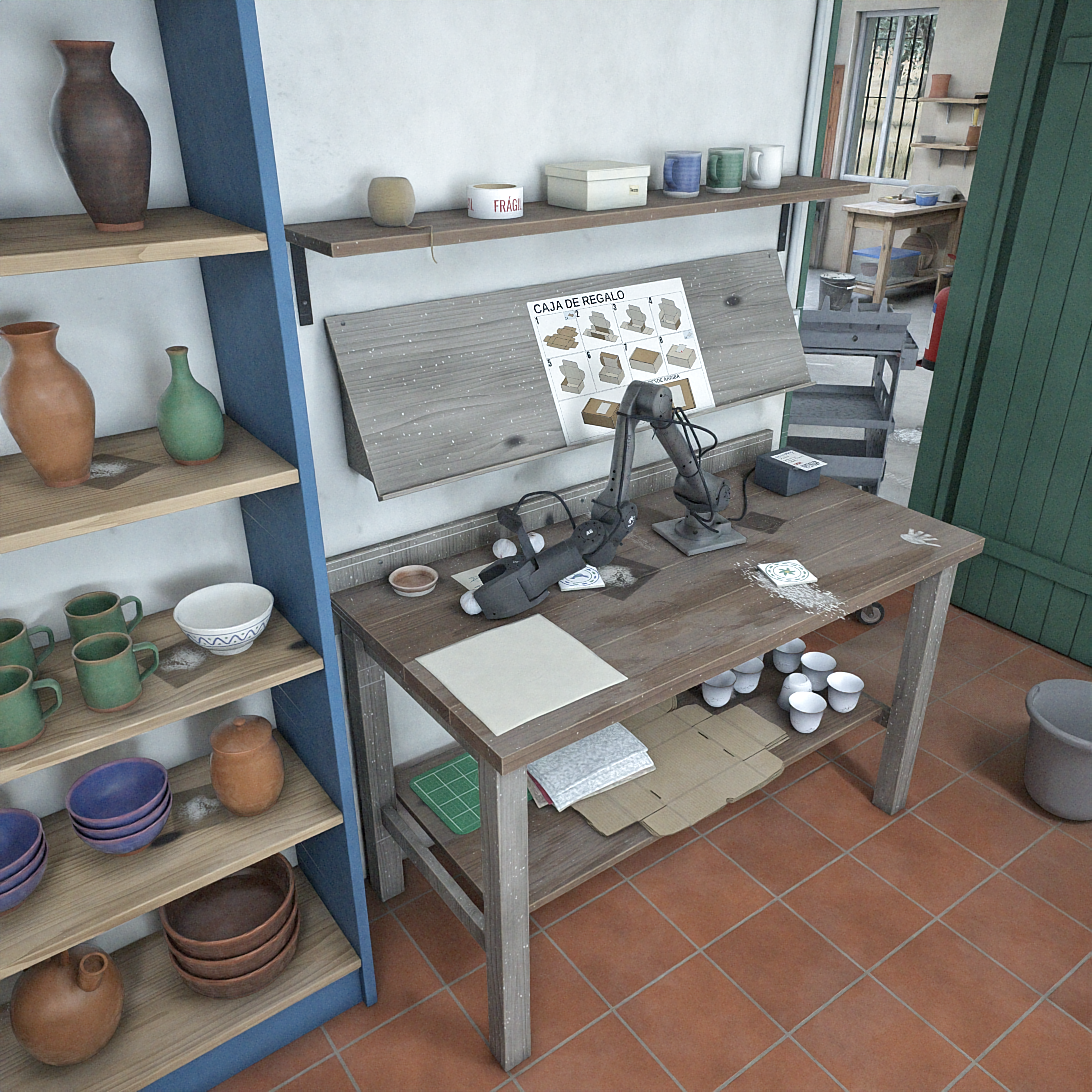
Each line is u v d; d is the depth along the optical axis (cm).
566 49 180.9
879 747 275.1
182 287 156.1
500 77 175.2
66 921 155.0
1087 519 298.0
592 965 209.2
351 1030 195.6
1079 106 269.4
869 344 289.1
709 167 195.2
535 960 210.3
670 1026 196.3
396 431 175.8
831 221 876.7
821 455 307.5
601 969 208.3
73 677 155.9
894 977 206.9
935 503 344.2
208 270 153.5
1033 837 243.9
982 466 321.3
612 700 160.1
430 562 204.0
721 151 195.7
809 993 203.2
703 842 241.7
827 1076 187.1
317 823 174.2
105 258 119.2
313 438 179.7
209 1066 182.5
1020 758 271.1
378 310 176.1
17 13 131.2
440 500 202.4
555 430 194.0
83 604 160.7
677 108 201.1
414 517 200.1
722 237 222.1
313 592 155.4
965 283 313.1
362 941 191.7
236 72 122.8
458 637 177.6
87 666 143.2
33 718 139.9
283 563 164.3
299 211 162.7
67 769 175.6
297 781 184.2
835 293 732.7
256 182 127.5
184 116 142.7
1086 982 206.4
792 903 224.5
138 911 158.0
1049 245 285.2
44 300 145.4
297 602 163.9
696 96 202.8
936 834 244.6
